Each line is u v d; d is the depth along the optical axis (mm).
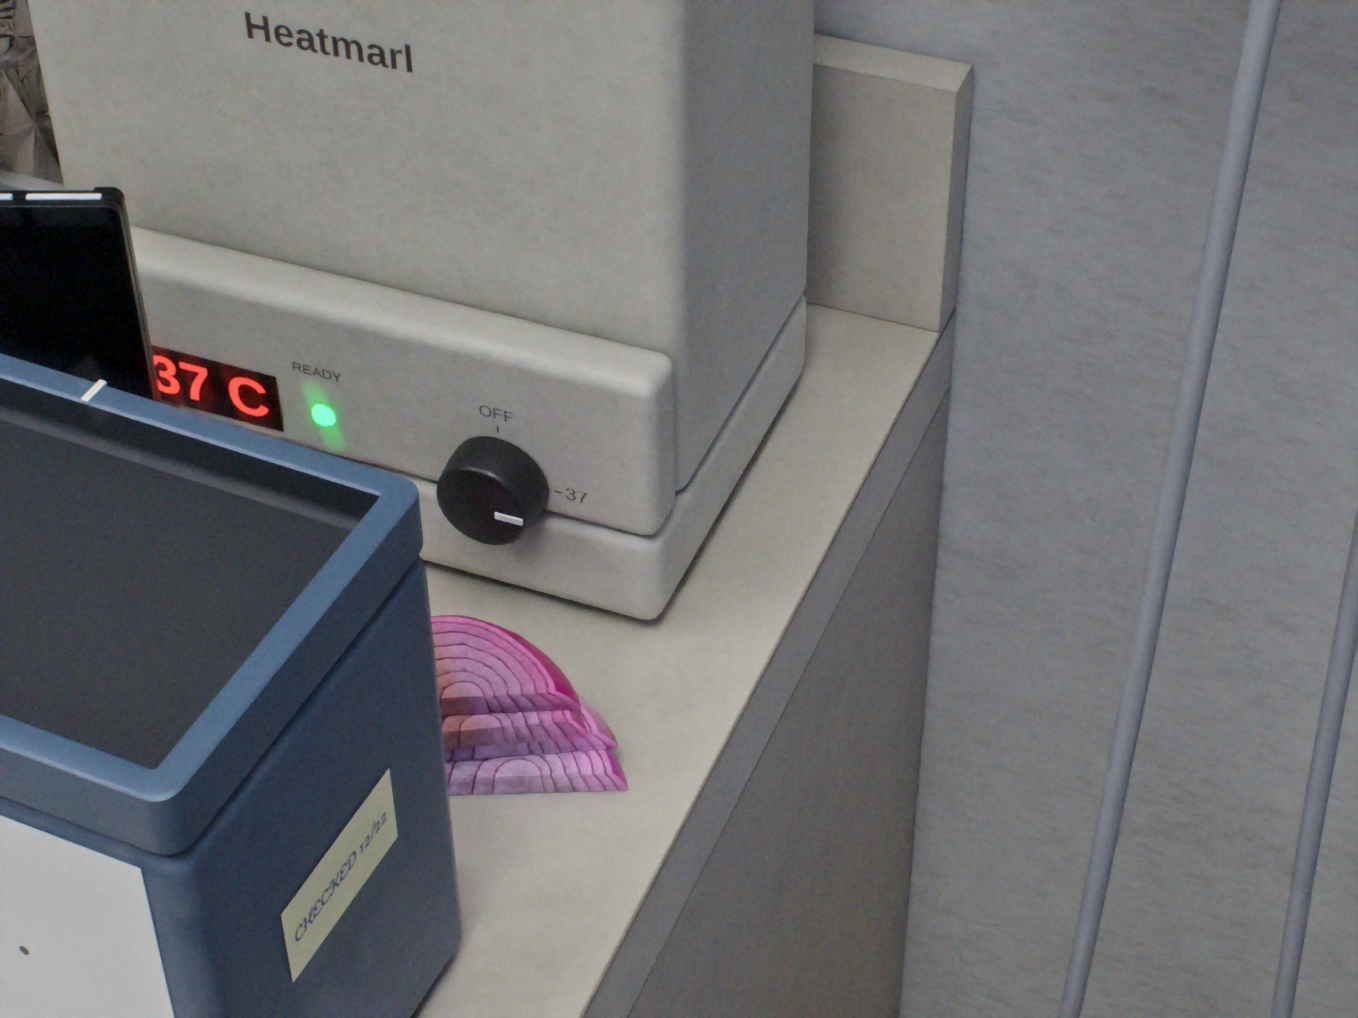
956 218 893
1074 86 855
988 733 1065
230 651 574
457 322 759
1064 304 912
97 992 585
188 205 787
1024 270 910
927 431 935
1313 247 859
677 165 710
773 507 847
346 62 727
